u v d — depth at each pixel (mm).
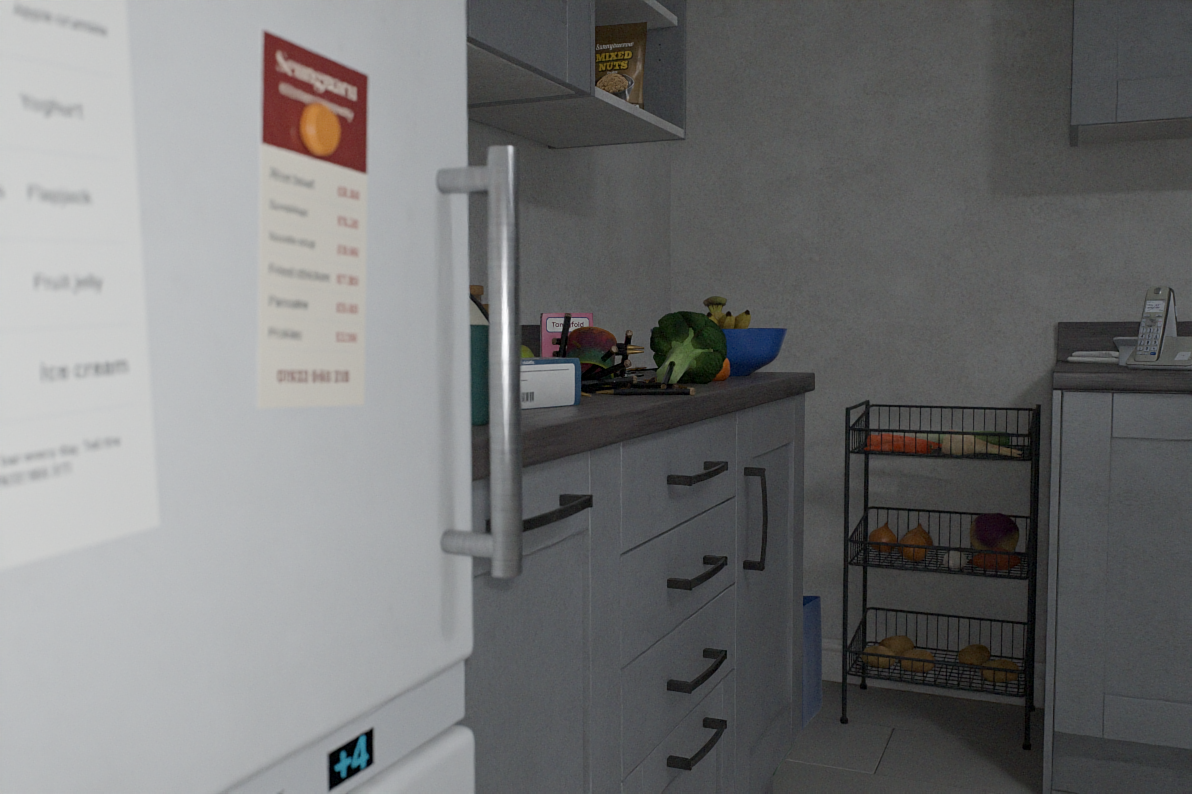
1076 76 2430
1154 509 2181
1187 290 2650
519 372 759
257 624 608
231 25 578
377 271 705
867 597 3012
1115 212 2703
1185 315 2655
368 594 705
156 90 532
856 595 3024
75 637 497
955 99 2837
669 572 1498
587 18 1829
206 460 569
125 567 522
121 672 521
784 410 2080
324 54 650
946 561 2644
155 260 534
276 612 623
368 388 699
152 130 531
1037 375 2799
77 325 493
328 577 666
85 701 503
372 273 700
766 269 3068
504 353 751
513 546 762
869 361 2969
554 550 1184
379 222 706
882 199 2927
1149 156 2665
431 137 760
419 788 766
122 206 514
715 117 3099
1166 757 2248
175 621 552
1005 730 2687
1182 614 2173
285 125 619
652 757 1454
